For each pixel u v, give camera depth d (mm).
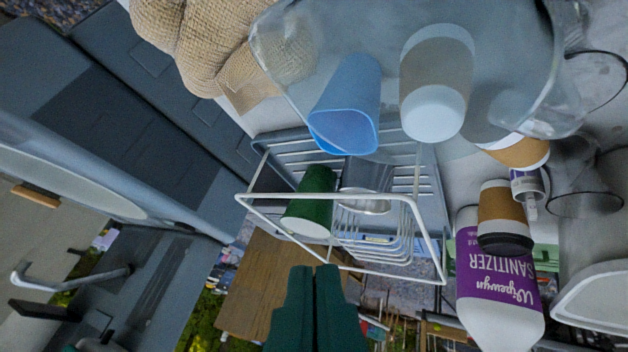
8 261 1344
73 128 398
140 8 208
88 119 414
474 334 387
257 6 230
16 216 1372
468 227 447
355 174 369
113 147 441
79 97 406
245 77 260
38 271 1439
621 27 200
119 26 471
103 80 434
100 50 445
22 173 607
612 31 203
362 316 3993
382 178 366
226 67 253
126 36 480
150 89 512
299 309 87
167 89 541
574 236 334
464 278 412
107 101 437
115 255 729
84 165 413
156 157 501
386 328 4995
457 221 488
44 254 1460
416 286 4532
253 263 2407
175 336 544
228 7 222
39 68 369
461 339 2000
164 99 534
